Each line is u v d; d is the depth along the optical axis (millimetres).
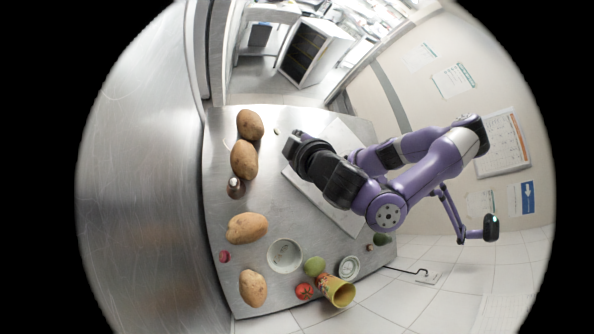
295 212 465
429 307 266
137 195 85
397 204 140
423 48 494
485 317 95
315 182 197
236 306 343
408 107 840
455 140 123
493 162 387
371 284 508
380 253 602
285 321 363
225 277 348
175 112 166
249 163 354
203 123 385
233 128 405
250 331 305
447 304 236
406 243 848
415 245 765
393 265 614
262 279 351
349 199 158
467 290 232
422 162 147
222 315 271
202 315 169
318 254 480
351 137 581
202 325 149
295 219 462
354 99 1312
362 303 403
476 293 193
